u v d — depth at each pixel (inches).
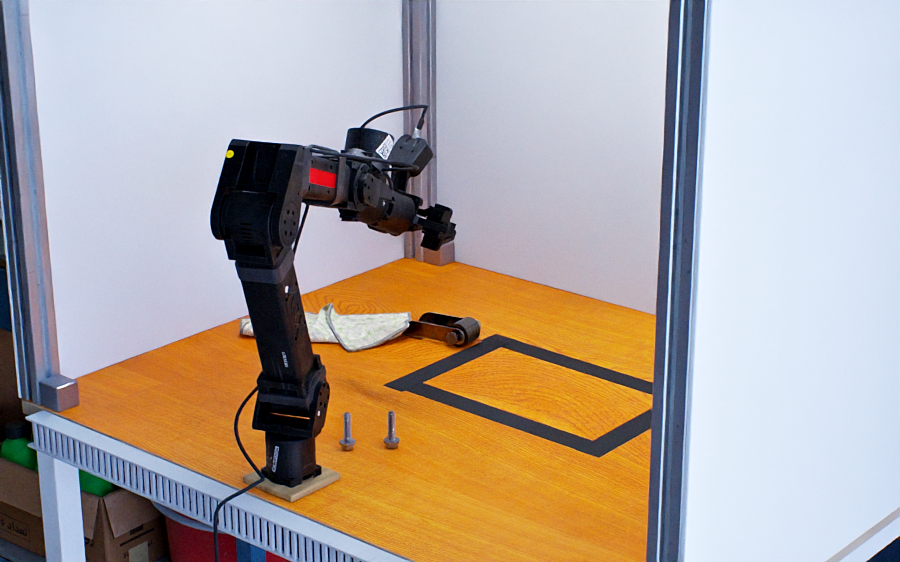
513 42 108.68
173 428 91.55
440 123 114.39
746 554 71.74
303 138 107.65
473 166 113.49
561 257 110.67
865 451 78.42
